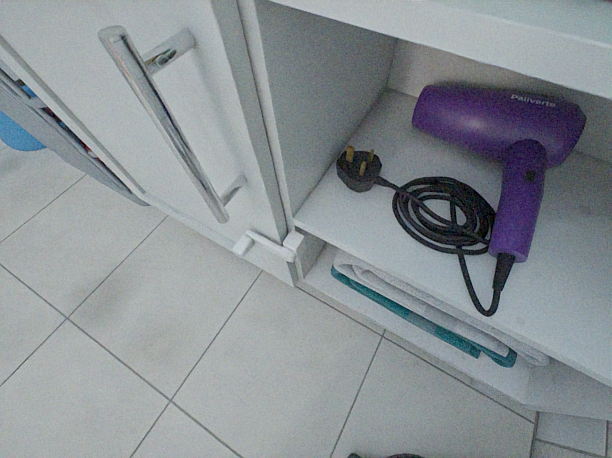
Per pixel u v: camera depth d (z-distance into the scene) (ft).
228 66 0.533
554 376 1.331
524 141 1.041
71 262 2.250
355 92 1.109
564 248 1.037
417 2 0.359
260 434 1.699
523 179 0.978
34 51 1.026
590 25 0.323
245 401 1.783
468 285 0.949
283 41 0.586
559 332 0.891
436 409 1.764
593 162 1.245
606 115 1.125
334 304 2.087
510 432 1.706
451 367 1.881
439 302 1.279
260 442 1.680
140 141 1.197
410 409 1.763
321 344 1.950
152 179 1.592
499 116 1.062
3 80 1.419
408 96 1.470
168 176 1.386
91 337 1.971
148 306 2.078
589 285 0.967
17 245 2.324
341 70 0.903
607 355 0.858
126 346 1.942
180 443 1.677
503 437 1.694
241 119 0.644
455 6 0.345
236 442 1.680
